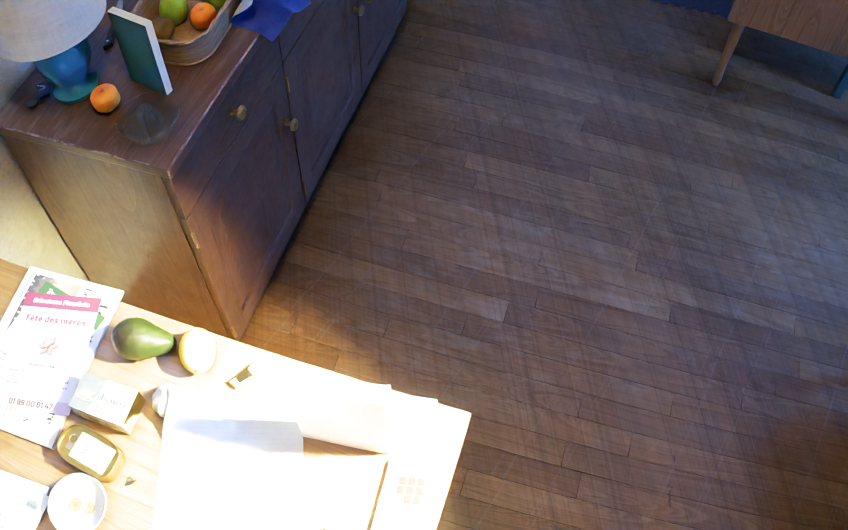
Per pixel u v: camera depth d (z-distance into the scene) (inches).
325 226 90.20
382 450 40.02
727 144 99.74
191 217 58.34
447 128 99.73
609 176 95.66
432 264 87.43
